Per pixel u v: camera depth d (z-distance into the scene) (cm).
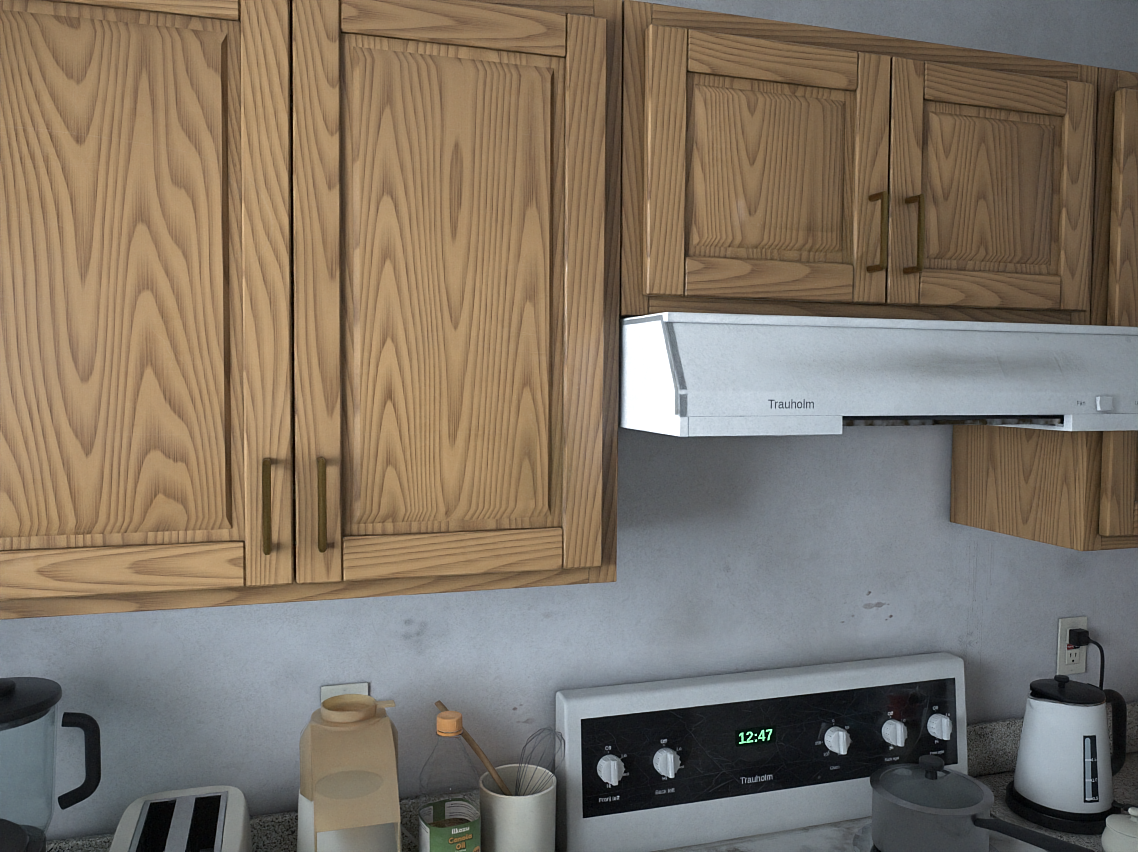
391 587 111.2
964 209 130.6
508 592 147.2
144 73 98.4
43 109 95.7
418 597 143.0
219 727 135.2
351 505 107.9
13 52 94.6
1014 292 133.8
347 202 106.0
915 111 127.1
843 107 124.3
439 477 110.3
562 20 111.6
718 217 119.3
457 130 108.7
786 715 155.5
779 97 121.3
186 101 99.8
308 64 103.1
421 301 108.5
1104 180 140.3
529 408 113.1
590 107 113.2
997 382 115.4
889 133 126.7
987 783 172.3
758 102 120.1
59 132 96.3
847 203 125.6
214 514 102.9
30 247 96.1
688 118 118.0
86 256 97.7
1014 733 176.9
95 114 97.2
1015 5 170.4
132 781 132.0
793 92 122.2
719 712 151.8
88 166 97.3
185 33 99.7
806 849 148.8
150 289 99.7
